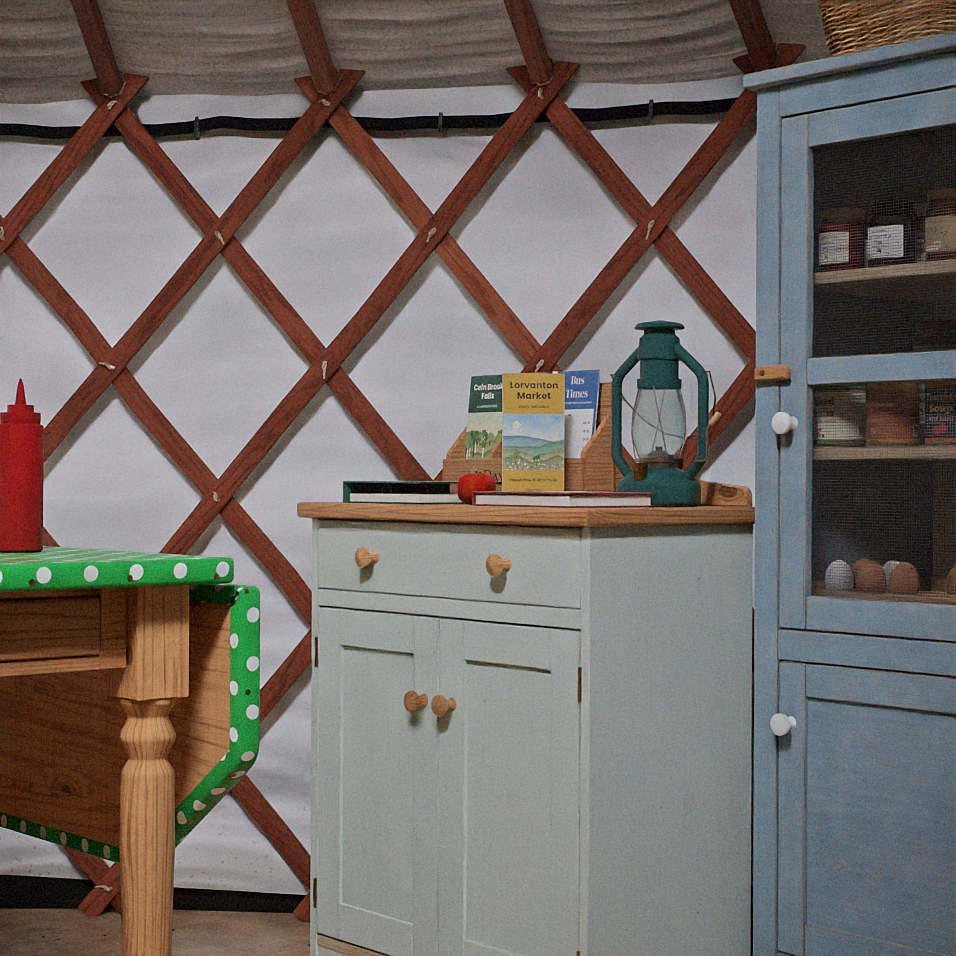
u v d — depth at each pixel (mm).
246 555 3652
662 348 2886
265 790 3655
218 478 3655
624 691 2729
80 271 3674
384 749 3048
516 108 3554
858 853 2706
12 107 3674
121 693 2139
